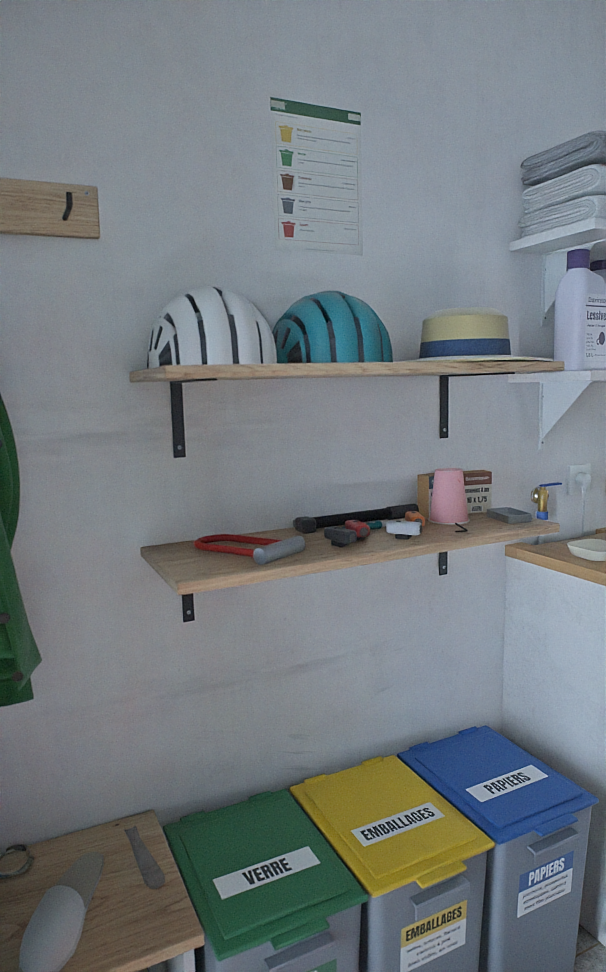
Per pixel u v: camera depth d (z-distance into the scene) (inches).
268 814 51.05
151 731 51.87
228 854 46.66
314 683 57.95
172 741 52.75
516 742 66.64
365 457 57.44
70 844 48.07
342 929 42.40
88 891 42.82
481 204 59.62
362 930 45.30
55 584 47.35
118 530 48.88
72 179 44.60
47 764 48.59
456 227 58.73
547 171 57.88
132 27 45.06
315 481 55.58
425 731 64.22
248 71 48.94
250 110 49.37
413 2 54.21
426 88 55.72
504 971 50.41
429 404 59.72
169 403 49.41
